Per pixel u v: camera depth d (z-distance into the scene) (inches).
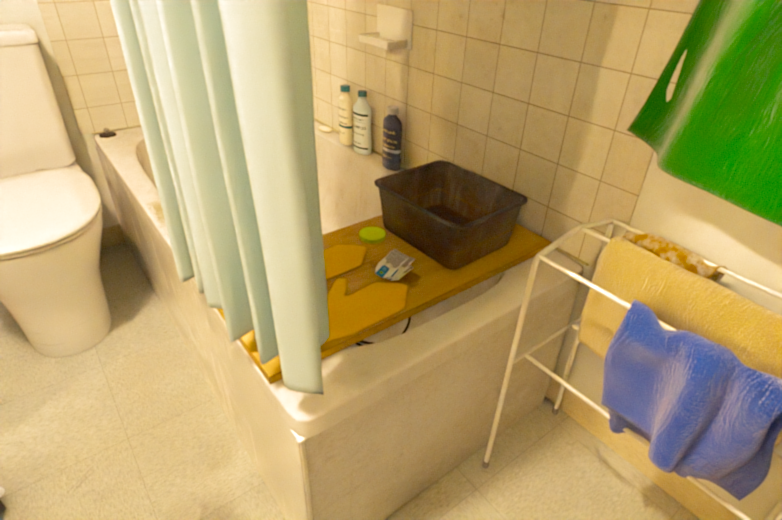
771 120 28.92
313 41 69.31
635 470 46.77
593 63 37.78
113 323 62.10
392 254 40.28
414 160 59.42
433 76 52.24
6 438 47.90
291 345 25.98
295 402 30.39
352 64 63.47
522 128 45.08
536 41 41.11
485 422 45.96
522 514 42.93
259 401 35.27
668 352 27.46
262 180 20.79
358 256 42.02
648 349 28.11
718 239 34.78
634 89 35.92
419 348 34.62
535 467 46.76
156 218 49.03
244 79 18.49
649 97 35.02
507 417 48.77
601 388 47.61
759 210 29.38
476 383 40.99
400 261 39.62
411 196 48.36
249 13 17.21
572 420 51.44
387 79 58.66
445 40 49.25
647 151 36.59
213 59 20.22
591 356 47.35
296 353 26.26
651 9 33.34
